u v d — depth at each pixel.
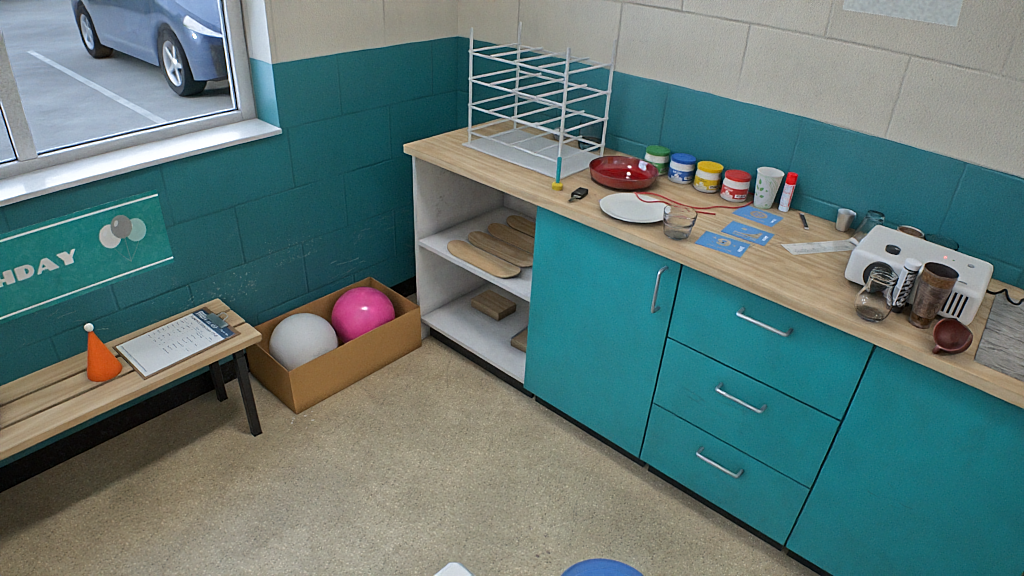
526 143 2.267
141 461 2.031
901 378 1.351
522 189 1.915
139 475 1.980
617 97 2.184
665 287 1.707
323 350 2.308
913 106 1.574
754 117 1.882
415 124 2.603
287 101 2.133
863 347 1.387
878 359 1.373
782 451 1.638
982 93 1.454
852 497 1.540
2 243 1.636
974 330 1.360
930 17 1.469
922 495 1.407
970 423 1.277
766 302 1.516
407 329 2.538
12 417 1.617
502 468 2.098
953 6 1.426
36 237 1.699
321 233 2.463
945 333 1.299
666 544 1.863
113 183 1.807
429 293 2.611
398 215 2.733
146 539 1.779
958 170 1.555
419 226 2.415
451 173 2.433
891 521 1.486
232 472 2.019
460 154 2.155
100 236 1.836
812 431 1.554
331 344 2.343
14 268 1.683
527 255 2.358
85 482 1.937
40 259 1.729
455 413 2.314
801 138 1.809
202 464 2.039
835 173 1.779
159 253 1.998
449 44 2.568
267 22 1.968
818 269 1.571
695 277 1.630
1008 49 1.381
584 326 1.971
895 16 1.523
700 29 1.892
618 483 2.062
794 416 1.575
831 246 1.685
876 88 1.620
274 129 2.129
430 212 2.430
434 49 2.520
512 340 2.466
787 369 1.542
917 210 1.661
